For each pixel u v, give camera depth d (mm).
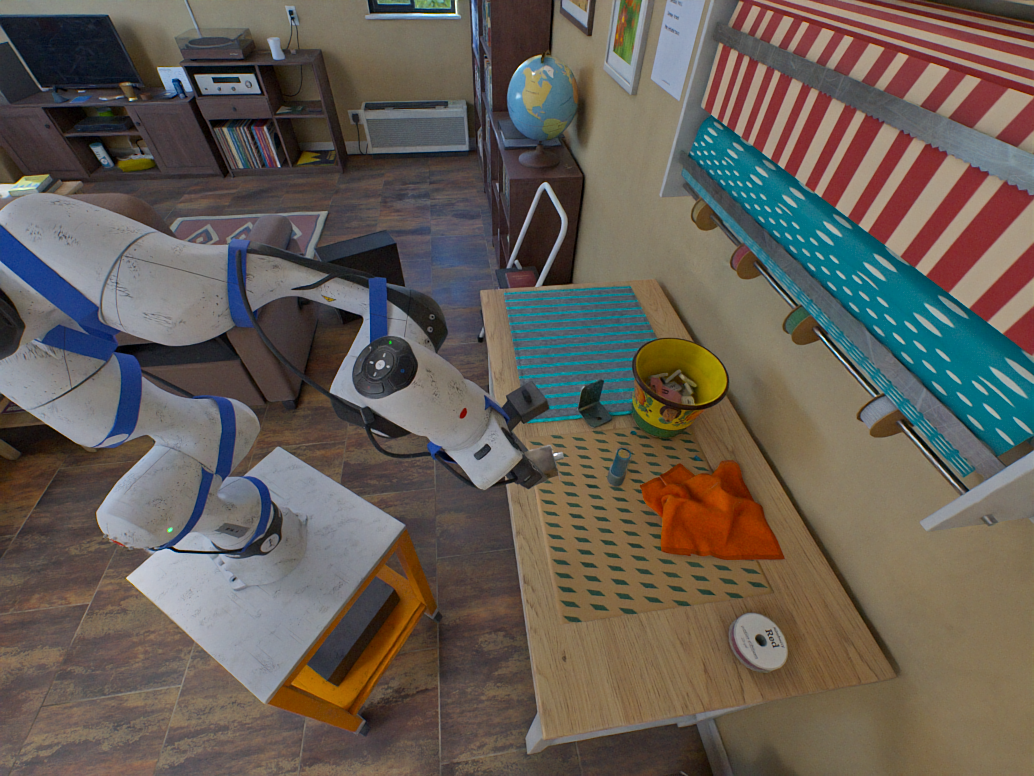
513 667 1415
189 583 893
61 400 530
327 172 3908
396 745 1279
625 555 754
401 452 1956
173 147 3576
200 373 1843
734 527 790
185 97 3402
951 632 581
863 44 531
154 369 1802
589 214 1962
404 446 1978
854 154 541
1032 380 403
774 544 770
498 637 1472
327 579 903
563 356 1077
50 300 396
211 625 842
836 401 730
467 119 3956
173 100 3372
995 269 410
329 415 2088
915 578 624
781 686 631
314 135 4070
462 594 1561
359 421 487
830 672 644
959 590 567
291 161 3812
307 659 839
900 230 494
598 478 854
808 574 738
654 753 1278
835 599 712
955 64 438
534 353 1082
